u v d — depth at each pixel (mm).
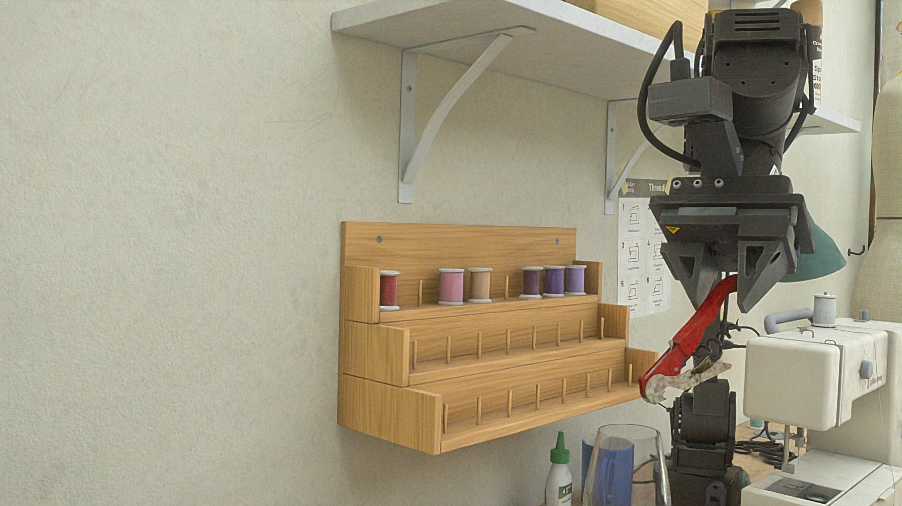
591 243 1260
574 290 1155
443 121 1001
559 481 1066
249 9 789
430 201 990
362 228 898
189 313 757
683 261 561
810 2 1520
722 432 1063
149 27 713
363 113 904
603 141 1273
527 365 973
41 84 647
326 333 880
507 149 1096
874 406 1087
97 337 692
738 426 1651
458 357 945
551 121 1168
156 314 732
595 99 1251
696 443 1163
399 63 941
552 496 1067
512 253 1098
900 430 1097
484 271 996
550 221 1177
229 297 788
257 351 815
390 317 869
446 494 1036
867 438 1093
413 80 955
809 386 900
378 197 927
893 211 1732
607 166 1279
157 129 724
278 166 824
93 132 681
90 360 688
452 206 1020
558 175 1186
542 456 1189
